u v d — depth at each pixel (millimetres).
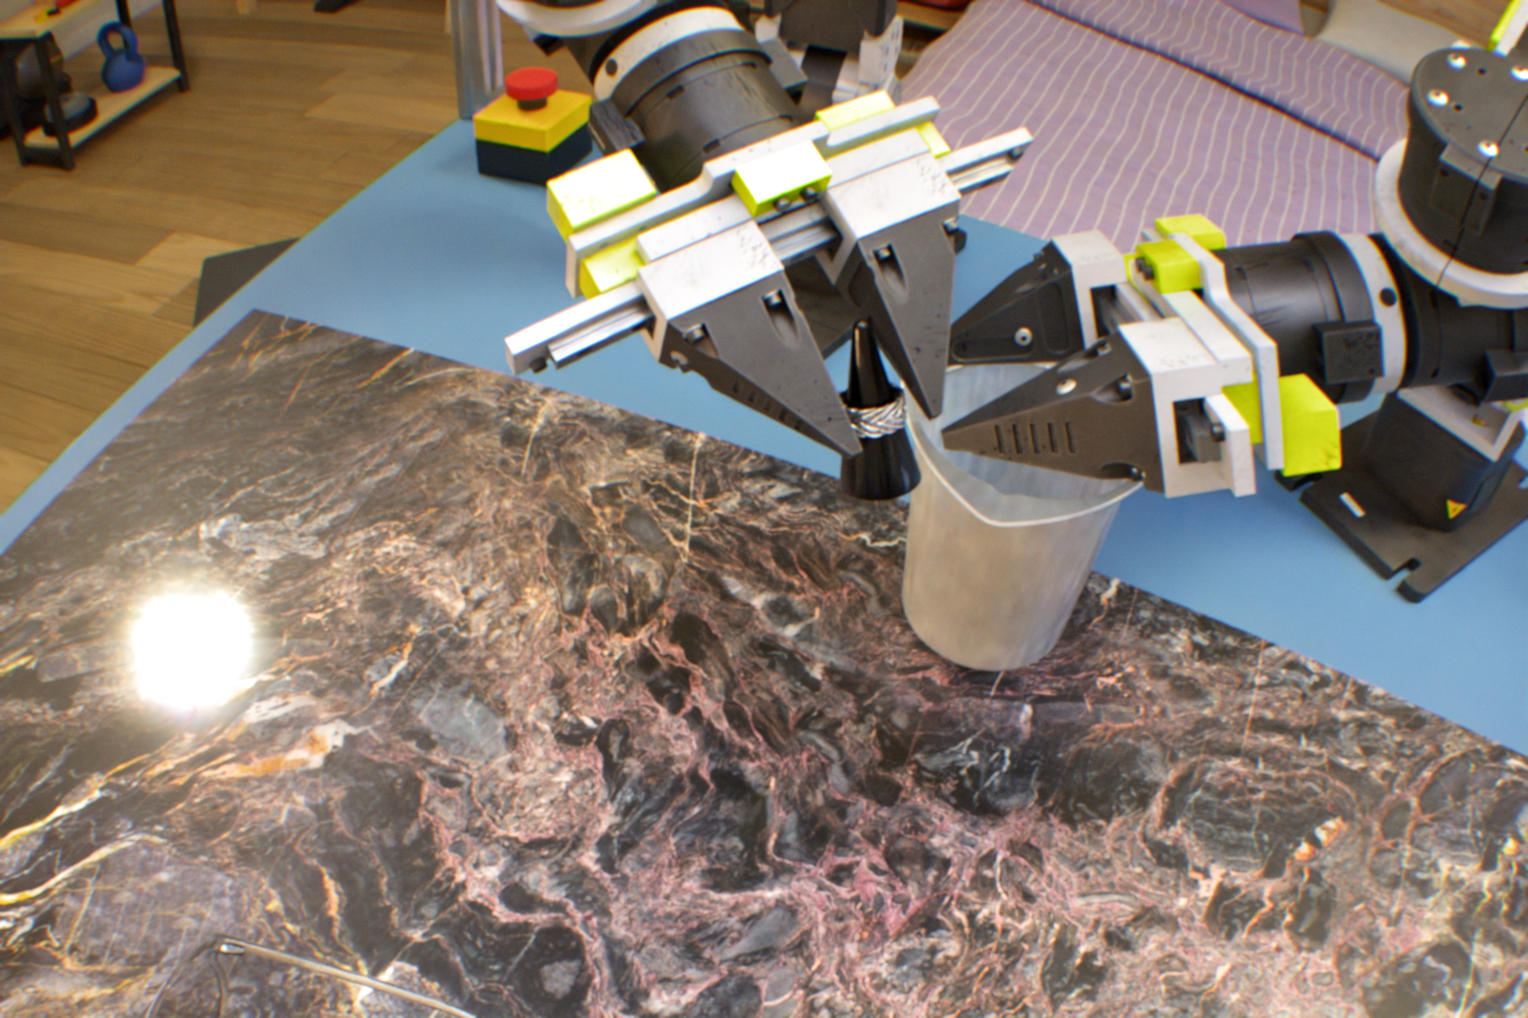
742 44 389
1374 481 748
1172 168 1795
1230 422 322
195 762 604
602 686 637
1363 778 622
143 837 578
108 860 570
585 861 581
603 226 387
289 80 2927
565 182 382
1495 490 731
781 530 703
